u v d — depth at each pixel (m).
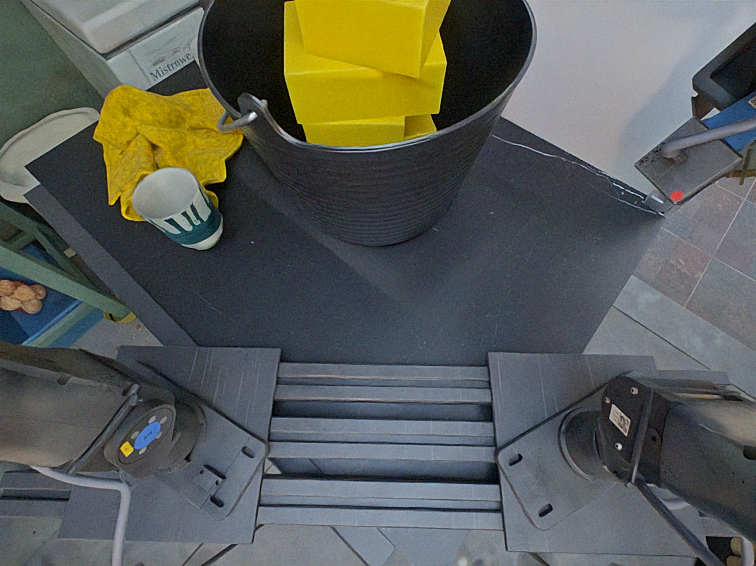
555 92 0.507
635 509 0.326
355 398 0.374
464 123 0.280
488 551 1.064
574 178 0.541
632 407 0.248
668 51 0.392
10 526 1.099
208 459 0.337
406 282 0.473
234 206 0.525
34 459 0.188
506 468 0.332
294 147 0.282
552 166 0.551
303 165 0.310
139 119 0.532
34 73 1.146
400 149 0.276
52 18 0.875
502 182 0.539
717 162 0.222
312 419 0.366
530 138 0.575
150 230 0.509
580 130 0.522
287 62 0.311
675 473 0.205
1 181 1.005
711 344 1.309
